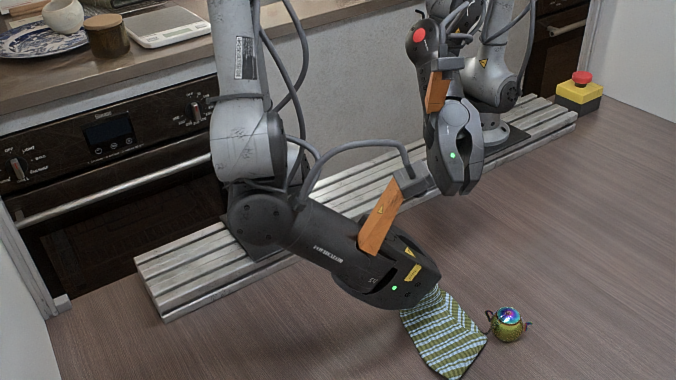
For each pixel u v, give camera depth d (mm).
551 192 991
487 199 986
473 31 903
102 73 1155
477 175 787
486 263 857
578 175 1028
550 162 1067
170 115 1299
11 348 499
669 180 999
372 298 671
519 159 1081
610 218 925
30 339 621
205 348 757
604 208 947
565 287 808
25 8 1519
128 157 1295
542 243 886
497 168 1061
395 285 665
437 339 735
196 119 1311
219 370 727
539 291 805
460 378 696
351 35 1483
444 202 986
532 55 1923
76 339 782
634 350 714
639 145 1097
